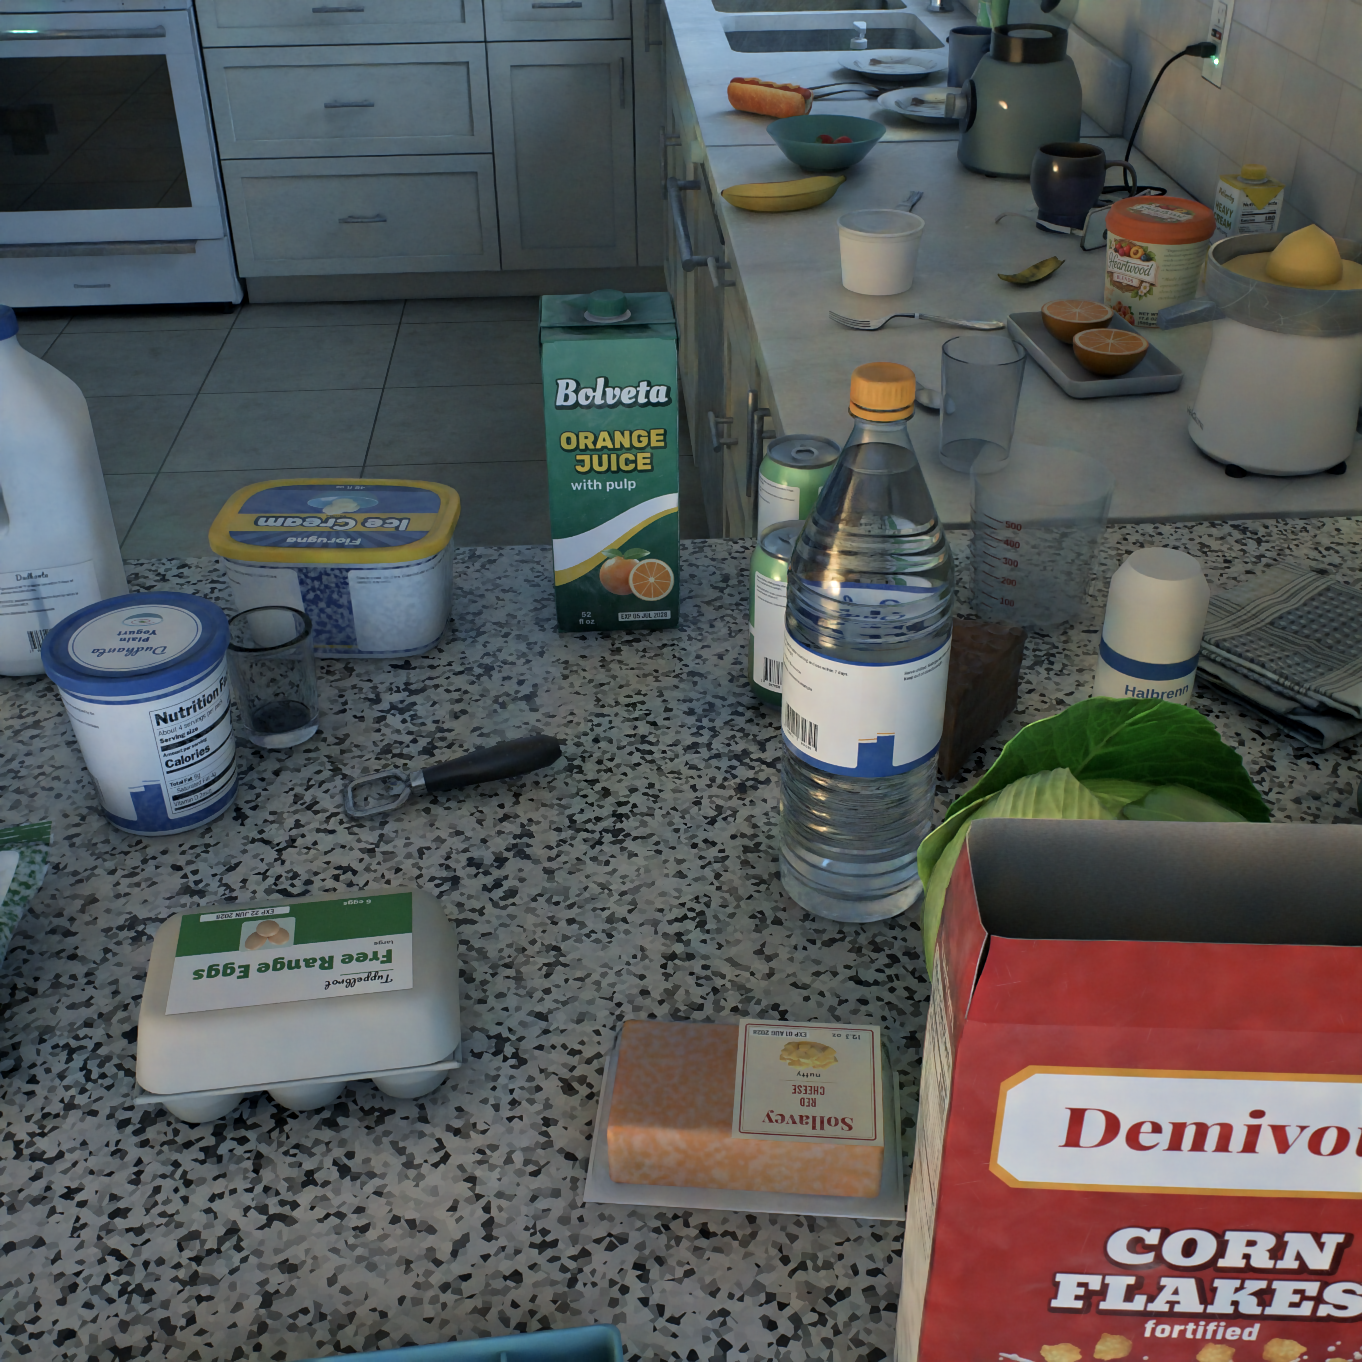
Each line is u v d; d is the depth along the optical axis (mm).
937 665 830
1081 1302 546
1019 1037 482
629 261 4431
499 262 4410
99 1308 702
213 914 815
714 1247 726
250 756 1055
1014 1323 554
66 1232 736
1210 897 532
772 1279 712
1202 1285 538
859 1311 697
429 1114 794
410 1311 699
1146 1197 516
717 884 941
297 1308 701
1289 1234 523
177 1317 698
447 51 4106
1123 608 910
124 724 929
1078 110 2188
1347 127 1693
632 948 895
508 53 4118
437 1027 772
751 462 1813
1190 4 2117
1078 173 1949
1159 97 2245
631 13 4102
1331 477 1408
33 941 904
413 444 3694
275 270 4385
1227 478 1408
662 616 1181
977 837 519
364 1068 770
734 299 2323
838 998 860
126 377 4054
